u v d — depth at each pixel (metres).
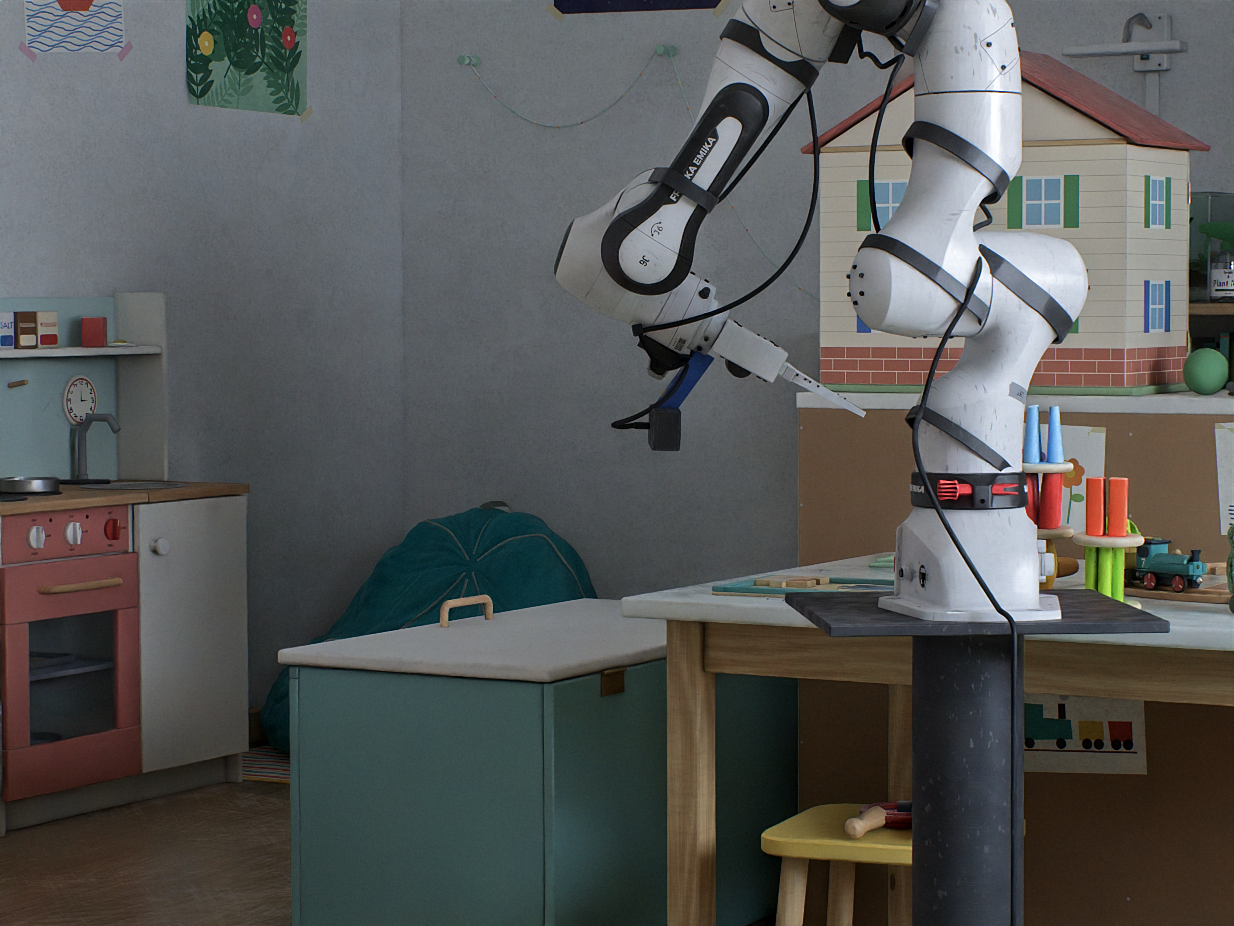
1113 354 4.197
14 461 5.847
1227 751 4.118
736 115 3.281
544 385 6.842
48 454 5.931
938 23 3.155
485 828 4.054
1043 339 3.182
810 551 4.414
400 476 7.030
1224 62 6.028
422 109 6.966
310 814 4.194
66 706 5.790
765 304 6.558
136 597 5.689
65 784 5.529
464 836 4.071
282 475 6.640
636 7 6.676
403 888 4.124
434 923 4.102
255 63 6.516
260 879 5.006
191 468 6.367
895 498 4.343
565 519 6.833
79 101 6.033
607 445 6.770
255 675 6.574
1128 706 4.185
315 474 6.745
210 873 5.060
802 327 6.517
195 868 5.104
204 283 6.389
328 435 6.783
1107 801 4.207
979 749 3.170
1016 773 3.025
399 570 6.568
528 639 4.310
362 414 6.894
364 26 6.863
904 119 4.335
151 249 6.236
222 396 6.451
